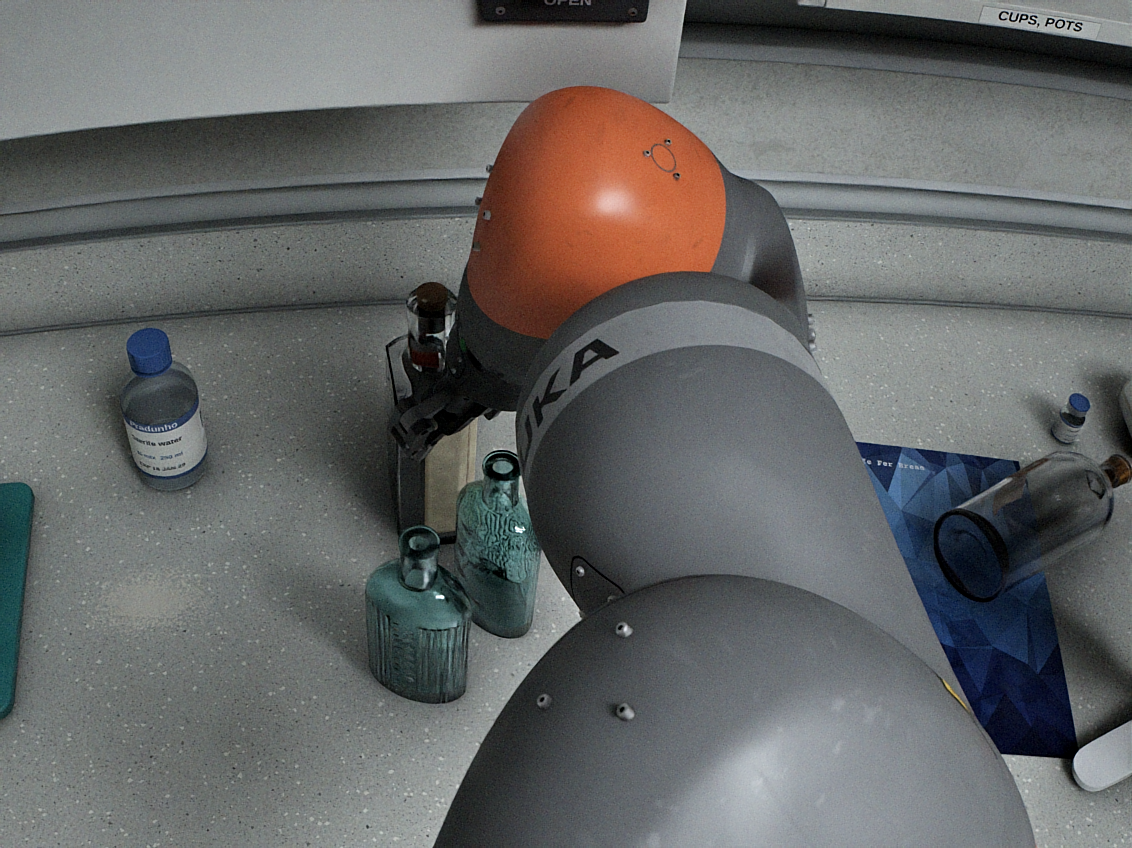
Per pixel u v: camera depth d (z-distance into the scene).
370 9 0.629
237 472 1.105
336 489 1.095
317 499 1.091
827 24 0.933
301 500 1.091
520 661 1.021
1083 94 0.937
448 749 0.988
